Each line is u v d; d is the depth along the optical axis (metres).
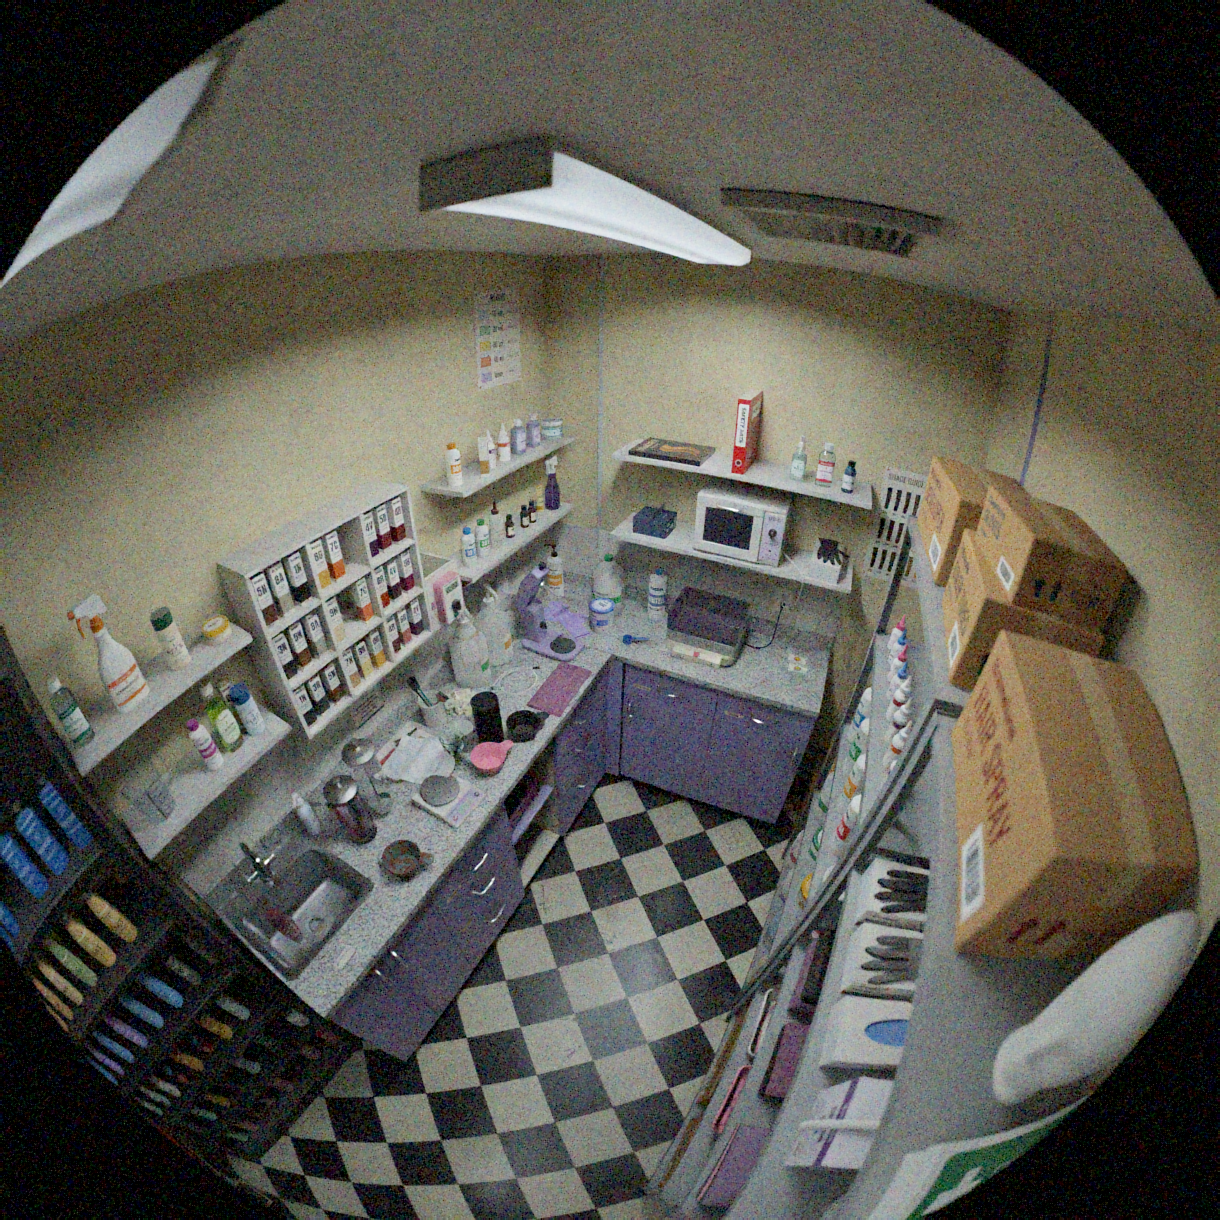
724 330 1.902
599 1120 1.352
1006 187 0.299
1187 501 0.417
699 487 2.306
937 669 0.833
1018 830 0.389
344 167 0.428
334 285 1.176
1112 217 0.193
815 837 1.785
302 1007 1.216
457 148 0.445
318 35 0.117
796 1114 0.526
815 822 1.988
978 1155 0.138
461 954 1.719
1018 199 0.314
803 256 1.412
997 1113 0.208
